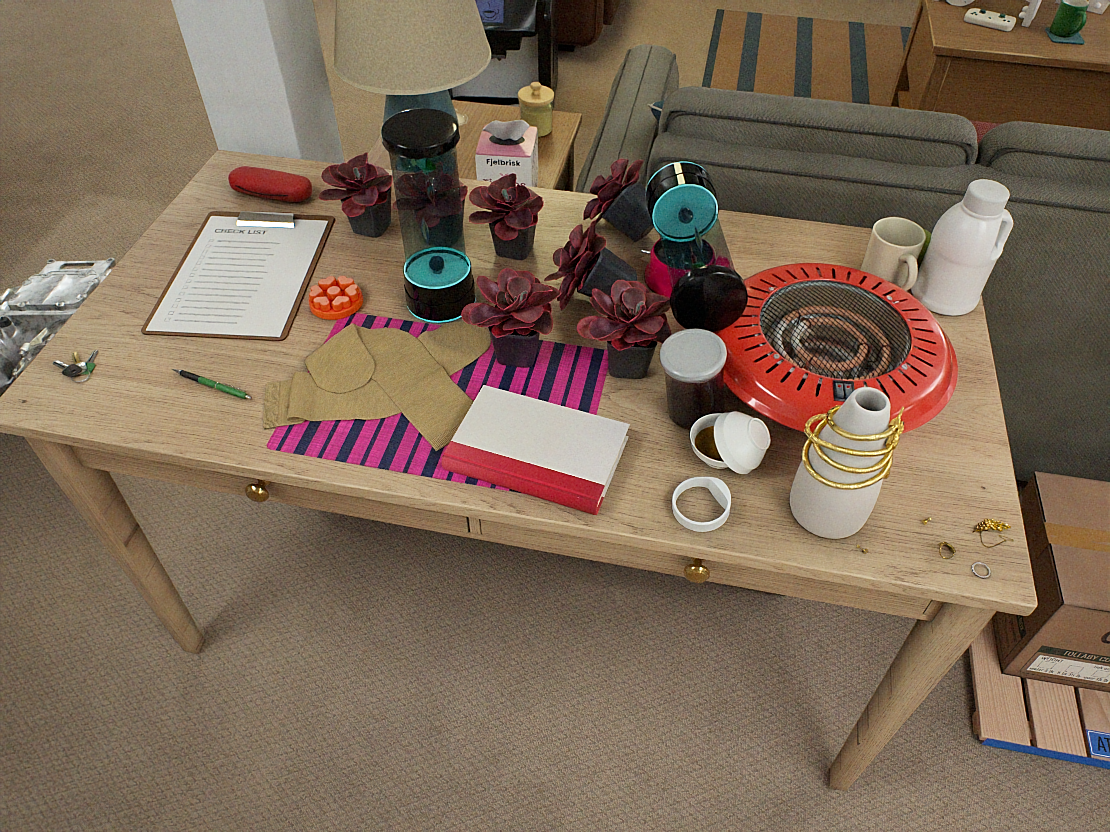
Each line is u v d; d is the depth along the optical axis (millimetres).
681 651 1768
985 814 1551
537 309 1195
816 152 1558
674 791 1581
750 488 1112
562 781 1593
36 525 1976
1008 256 1542
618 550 1160
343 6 1555
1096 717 1632
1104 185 1490
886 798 1571
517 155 1692
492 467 1098
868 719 1374
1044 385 1750
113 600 1846
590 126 3161
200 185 1578
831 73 3429
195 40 1544
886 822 1543
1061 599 1494
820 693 1707
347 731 1656
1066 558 1544
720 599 1848
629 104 2034
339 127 3158
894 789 1582
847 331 1168
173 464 1242
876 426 933
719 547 1051
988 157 1514
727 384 1158
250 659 1755
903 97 3173
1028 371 1733
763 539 1059
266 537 1955
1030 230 1500
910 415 1105
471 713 1680
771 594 1856
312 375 1236
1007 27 2651
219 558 1917
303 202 1540
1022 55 2565
